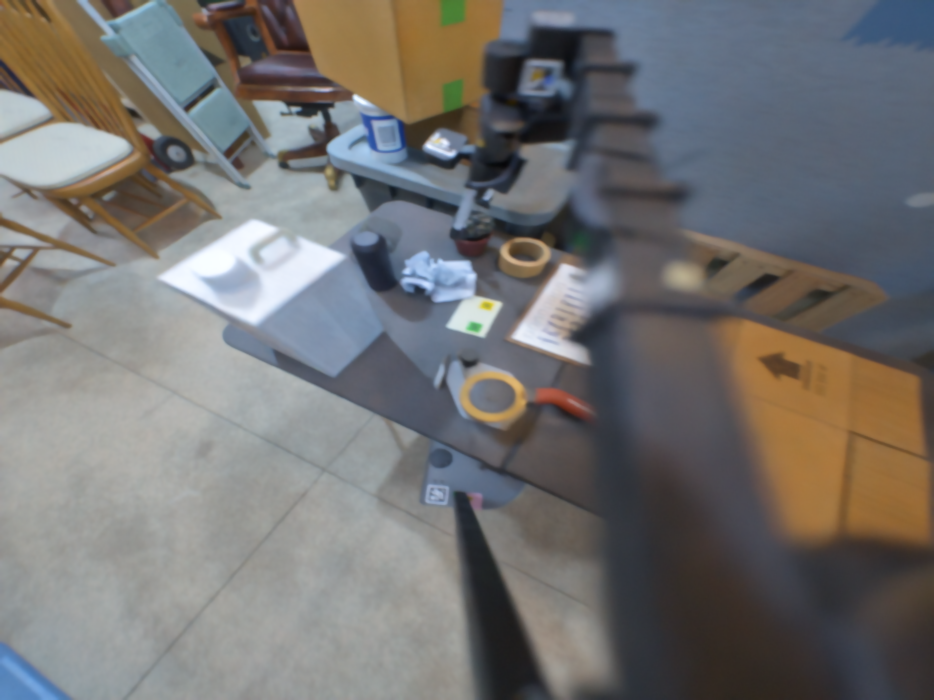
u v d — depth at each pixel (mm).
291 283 362
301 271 370
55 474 1101
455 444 518
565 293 664
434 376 574
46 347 1333
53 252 1583
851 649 90
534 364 589
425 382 568
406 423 533
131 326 1388
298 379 1284
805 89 604
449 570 990
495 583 291
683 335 136
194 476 1106
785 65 588
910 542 121
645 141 213
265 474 1113
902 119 587
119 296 1463
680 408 121
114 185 1586
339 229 1695
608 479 131
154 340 1357
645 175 195
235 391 1255
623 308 139
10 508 1049
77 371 1284
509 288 673
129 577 968
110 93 1109
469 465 993
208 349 1341
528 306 647
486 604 249
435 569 991
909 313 904
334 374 562
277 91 1394
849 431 522
